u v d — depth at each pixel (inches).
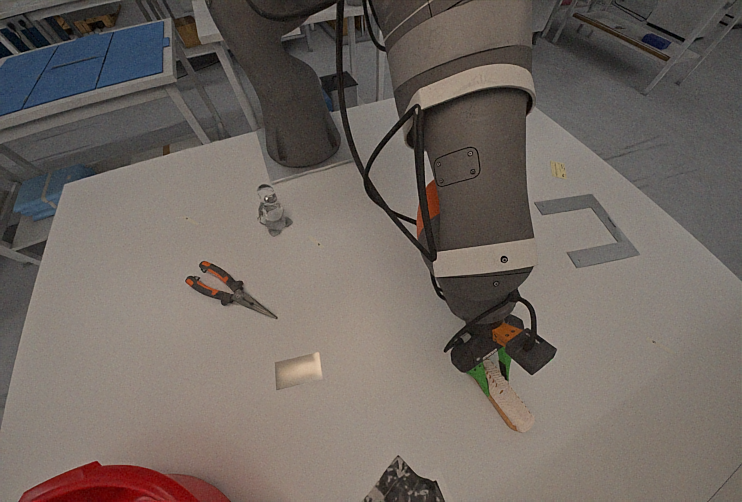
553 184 26.59
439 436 15.53
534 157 28.83
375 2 8.05
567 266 21.52
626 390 16.48
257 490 14.25
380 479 14.38
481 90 7.31
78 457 14.92
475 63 7.11
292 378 17.35
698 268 21.16
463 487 14.18
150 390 16.99
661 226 23.62
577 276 21.02
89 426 15.82
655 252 22.10
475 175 7.75
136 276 21.52
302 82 21.78
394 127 8.89
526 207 8.02
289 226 24.07
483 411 16.17
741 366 16.81
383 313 19.67
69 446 15.21
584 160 28.58
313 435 15.67
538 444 15.14
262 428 15.87
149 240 23.45
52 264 22.22
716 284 20.32
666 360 17.35
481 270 8.40
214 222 24.44
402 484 14.12
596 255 21.88
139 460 14.93
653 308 19.41
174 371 17.63
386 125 32.11
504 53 7.03
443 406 16.38
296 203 25.54
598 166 28.06
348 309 19.87
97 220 24.80
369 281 21.07
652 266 21.37
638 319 18.99
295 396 16.81
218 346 18.51
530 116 33.11
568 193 25.91
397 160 28.66
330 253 22.50
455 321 19.26
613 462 14.45
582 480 14.09
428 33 7.17
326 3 12.11
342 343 18.56
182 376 17.46
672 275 20.87
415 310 19.76
